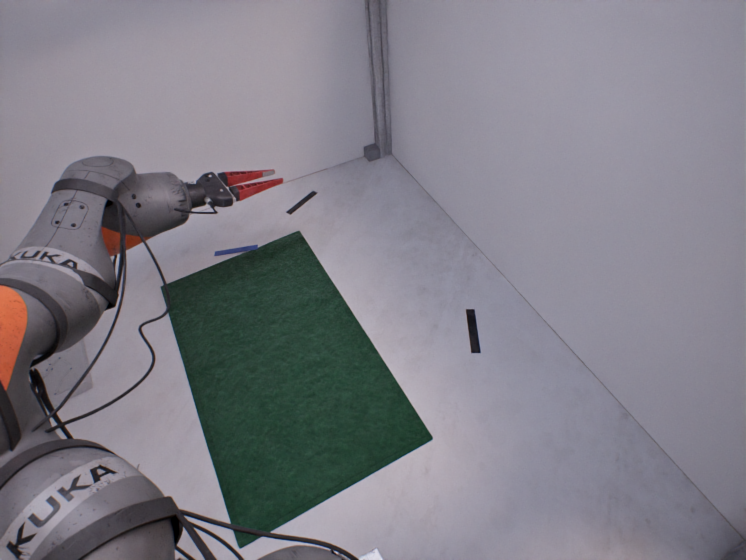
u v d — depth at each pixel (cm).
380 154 145.4
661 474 79.5
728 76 50.4
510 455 83.5
